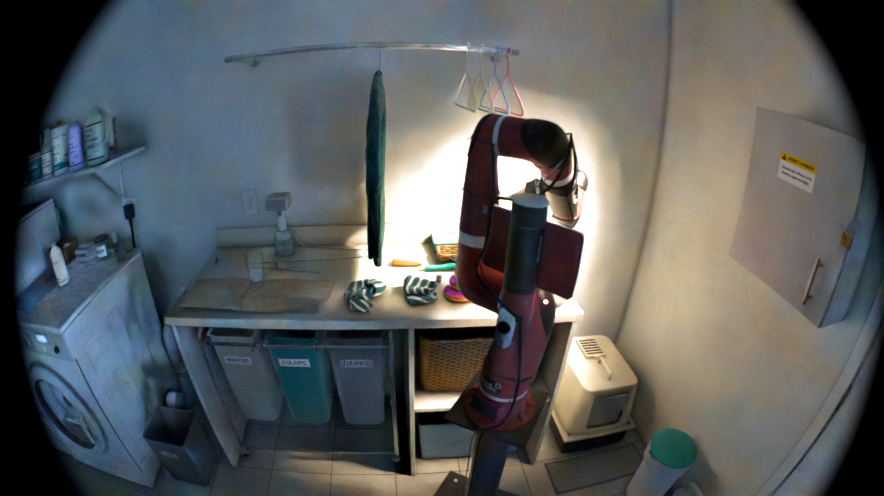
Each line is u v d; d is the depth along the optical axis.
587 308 2.126
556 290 0.900
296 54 1.373
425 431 1.672
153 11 1.096
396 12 1.357
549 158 0.879
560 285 0.888
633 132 1.710
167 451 1.275
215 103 1.393
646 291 1.968
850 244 0.557
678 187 1.656
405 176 1.681
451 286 1.377
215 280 1.379
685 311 1.630
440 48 1.195
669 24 1.462
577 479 1.676
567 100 1.612
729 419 1.250
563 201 1.066
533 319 0.970
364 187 1.677
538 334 0.972
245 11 1.232
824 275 0.673
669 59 1.550
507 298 0.931
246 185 1.584
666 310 1.784
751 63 1.024
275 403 1.619
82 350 0.970
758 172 0.918
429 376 1.537
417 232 1.785
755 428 1.086
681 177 1.624
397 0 1.333
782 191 0.823
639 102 1.644
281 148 1.542
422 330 1.880
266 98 1.433
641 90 1.617
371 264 1.601
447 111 1.579
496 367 0.999
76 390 0.970
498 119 0.912
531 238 0.853
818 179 0.670
